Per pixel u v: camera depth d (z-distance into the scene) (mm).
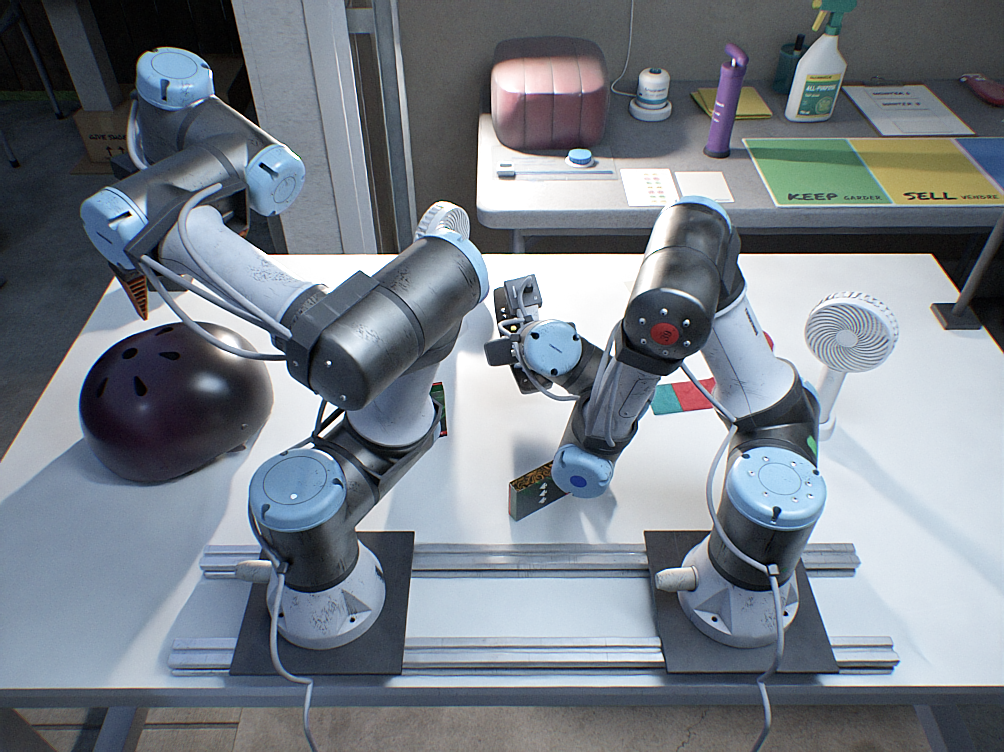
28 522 991
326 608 796
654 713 1555
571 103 1650
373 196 2015
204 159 642
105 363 999
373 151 2020
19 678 840
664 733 1526
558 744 1511
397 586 881
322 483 727
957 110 1885
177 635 877
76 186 3098
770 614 801
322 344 554
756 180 1634
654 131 1803
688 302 631
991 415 1130
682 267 655
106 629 882
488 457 1071
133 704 883
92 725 1541
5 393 2229
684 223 707
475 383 1180
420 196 2293
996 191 1592
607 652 831
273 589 813
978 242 2232
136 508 1007
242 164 662
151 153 718
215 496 1022
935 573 936
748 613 798
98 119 3092
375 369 564
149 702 880
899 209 1552
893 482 1039
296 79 1701
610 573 924
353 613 830
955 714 1328
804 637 836
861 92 1953
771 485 725
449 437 1099
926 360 1219
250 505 729
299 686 833
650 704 887
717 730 1530
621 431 769
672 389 1167
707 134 1791
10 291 2587
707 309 637
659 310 639
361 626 829
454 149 2191
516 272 1393
